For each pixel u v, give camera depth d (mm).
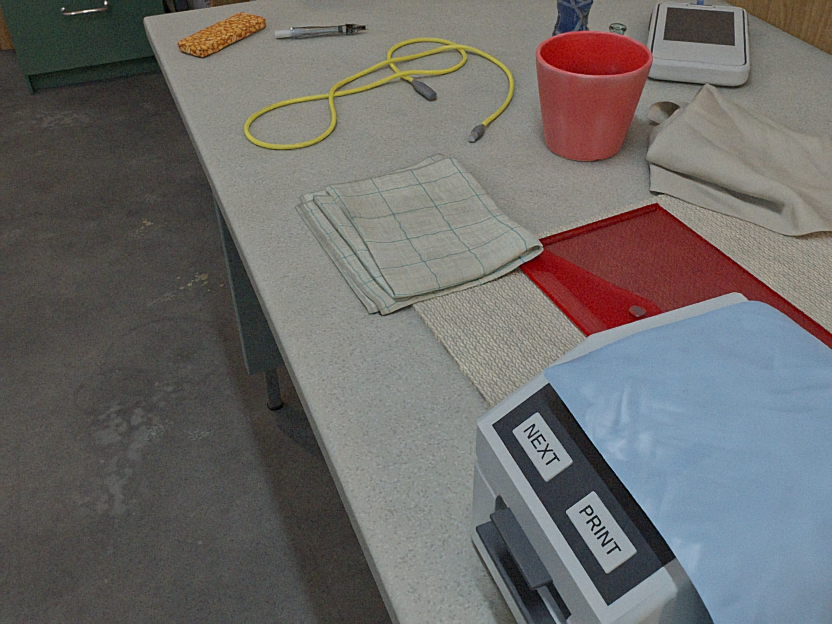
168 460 1541
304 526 1424
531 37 1083
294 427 1596
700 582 326
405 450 556
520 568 394
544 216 766
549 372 408
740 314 434
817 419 374
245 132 891
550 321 648
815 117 901
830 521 344
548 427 411
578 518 377
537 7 1162
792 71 989
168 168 2348
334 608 1307
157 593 1334
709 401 383
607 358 406
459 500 525
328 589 1332
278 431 1589
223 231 1349
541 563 395
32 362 1750
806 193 774
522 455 411
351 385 604
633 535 362
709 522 340
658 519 345
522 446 412
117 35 2687
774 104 926
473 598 473
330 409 586
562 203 783
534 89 967
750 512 342
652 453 370
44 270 1994
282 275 706
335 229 749
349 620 1291
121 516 1448
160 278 1962
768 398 383
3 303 1901
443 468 544
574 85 779
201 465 1530
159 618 1301
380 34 1100
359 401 592
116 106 2647
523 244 686
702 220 749
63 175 2328
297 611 1305
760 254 709
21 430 1605
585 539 370
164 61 1046
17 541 1415
